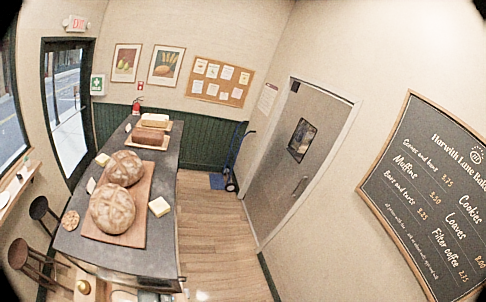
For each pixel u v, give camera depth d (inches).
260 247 68.65
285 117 70.32
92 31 30.28
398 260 15.68
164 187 23.47
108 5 28.58
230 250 68.60
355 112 34.26
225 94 86.77
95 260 8.34
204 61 72.05
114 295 12.67
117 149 25.13
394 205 21.21
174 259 14.46
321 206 42.66
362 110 32.52
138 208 17.35
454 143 8.76
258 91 91.64
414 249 12.97
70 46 22.28
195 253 60.60
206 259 59.96
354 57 32.89
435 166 13.04
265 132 79.68
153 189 22.09
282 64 71.10
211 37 65.18
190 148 100.98
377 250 21.91
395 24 16.21
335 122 44.23
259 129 87.34
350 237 30.47
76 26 17.37
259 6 58.78
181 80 74.73
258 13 61.64
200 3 50.59
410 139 19.29
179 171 103.77
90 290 8.08
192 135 96.18
